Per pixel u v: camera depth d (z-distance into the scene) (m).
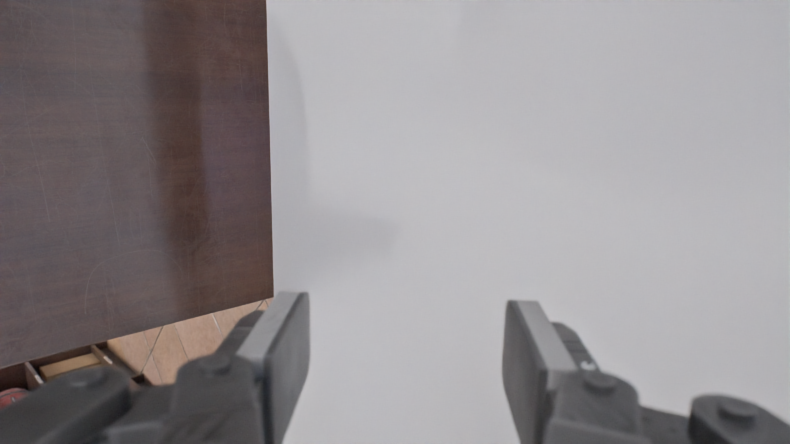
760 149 0.234
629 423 0.083
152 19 0.558
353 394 0.470
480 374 0.364
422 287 0.392
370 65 0.399
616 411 0.086
